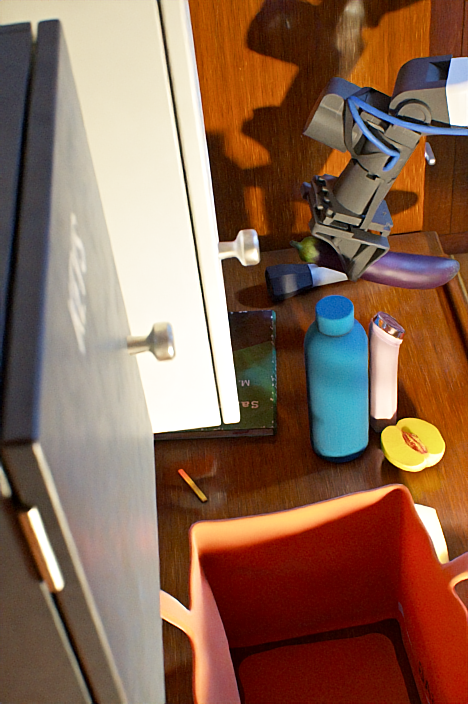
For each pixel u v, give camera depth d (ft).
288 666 3.635
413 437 4.119
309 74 4.547
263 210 5.028
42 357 1.306
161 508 4.161
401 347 4.644
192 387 2.829
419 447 4.092
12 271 1.452
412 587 3.215
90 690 1.643
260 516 3.203
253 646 3.710
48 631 1.481
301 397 4.496
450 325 4.710
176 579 3.929
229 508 4.130
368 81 4.593
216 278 2.573
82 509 1.453
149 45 2.134
